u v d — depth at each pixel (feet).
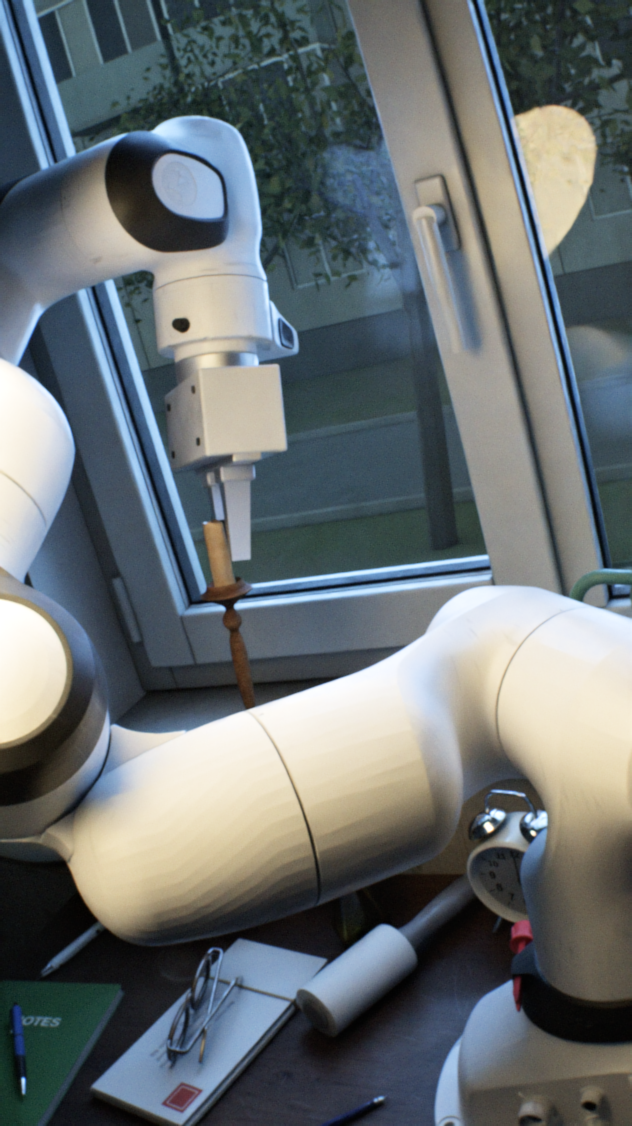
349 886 1.721
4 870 4.413
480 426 3.190
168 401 2.720
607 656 1.751
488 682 1.958
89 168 2.216
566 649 1.836
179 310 2.478
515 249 3.010
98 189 2.194
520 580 3.334
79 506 3.991
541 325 3.069
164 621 3.946
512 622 1.994
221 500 2.573
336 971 2.833
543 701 1.815
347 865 1.676
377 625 3.599
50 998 3.234
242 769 1.651
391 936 2.927
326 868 1.659
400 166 2.971
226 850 1.597
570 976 2.067
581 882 1.919
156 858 1.580
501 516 3.276
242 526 2.560
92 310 3.629
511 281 3.052
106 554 4.024
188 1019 2.905
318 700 1.777
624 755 1.638
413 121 2.903
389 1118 2.461
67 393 3.723
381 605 3.563
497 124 2.884
